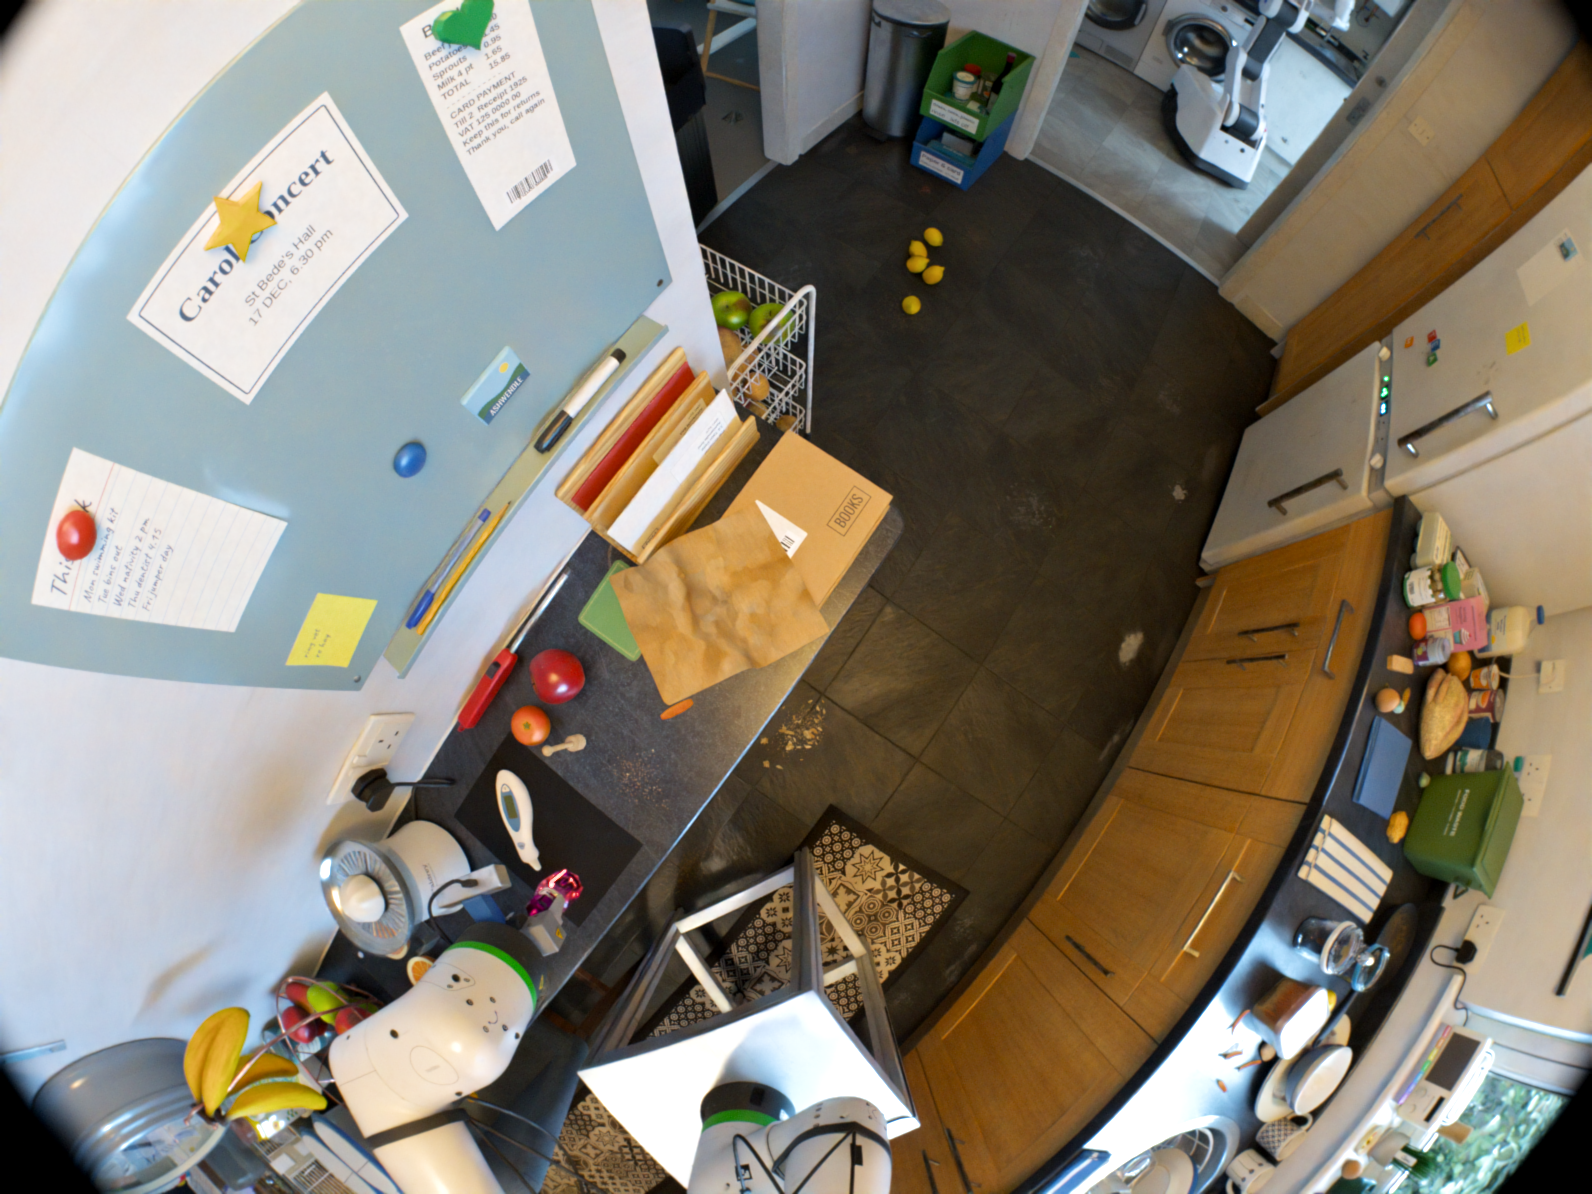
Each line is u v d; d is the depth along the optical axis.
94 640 0.163
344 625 0.406
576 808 0.683
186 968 0.282
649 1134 0.622
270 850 0.415
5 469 0.078
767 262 1.898
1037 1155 0.593
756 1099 0.627
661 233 0.500
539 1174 0.479
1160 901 0.906
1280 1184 0.334
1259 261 1.624
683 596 0.721
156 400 0.166
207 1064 0.199
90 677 0.167
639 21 0.289
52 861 0.116
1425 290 0.853
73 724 0.153
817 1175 0.366
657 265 0.518
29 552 0.104
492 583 0.620
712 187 1.859
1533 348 0.383
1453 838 0.483
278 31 0.107
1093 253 1.928
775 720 1.576
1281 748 0.853
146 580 0.198
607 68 0.297
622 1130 1.249
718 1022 0.703
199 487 0.218
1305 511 1.109
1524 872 0.328
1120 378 1.804
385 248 0.259
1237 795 0.899
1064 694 1.581
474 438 0.446
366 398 0.316
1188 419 1.773
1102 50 2.255
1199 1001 0.604
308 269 0.219
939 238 1.866
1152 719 1.405
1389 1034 0.420
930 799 1.524
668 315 0.610
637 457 0.657
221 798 0.323
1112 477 1.724
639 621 0.724
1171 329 1.857
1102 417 1.770
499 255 0.346
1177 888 0.884
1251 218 1.838
